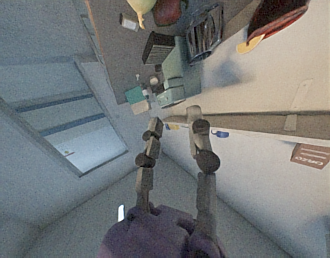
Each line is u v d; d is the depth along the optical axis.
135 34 0.267
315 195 0.362
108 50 0.294
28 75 1.161
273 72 0.318
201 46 0.283
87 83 1.378
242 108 0.459
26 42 0.786
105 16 0.193
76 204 1.573
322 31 0.215
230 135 0.588
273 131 0.270
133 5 0.136
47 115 1.923
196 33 0.271
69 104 2.092
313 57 0.242
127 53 0.341
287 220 0.505
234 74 0.421
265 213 0.615
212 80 0.523
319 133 0.207
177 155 1.661
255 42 0.242
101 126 2.614
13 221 1.125
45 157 1.198
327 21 0.205
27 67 1.040
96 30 0.217
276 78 0.318
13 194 1.096
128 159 1.978
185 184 1.387
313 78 0.256
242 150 0.562
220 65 0.452
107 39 0.252
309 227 0.426
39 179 1.212
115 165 1.835
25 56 0.905
